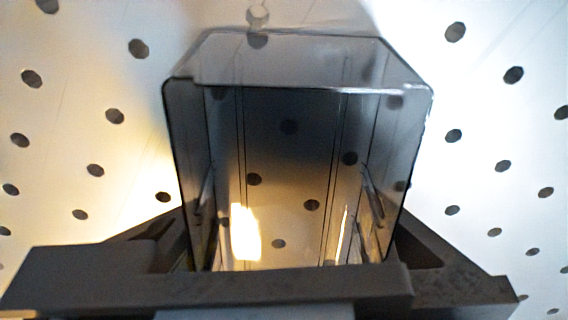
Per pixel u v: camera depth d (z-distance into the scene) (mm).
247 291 71
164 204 137
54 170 127
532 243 154
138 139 120
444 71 108
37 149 122
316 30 100
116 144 121
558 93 113
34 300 74
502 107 115
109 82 108
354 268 72
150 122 116
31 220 141
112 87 109
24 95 110
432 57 105
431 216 143
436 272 97
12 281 78
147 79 108
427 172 130
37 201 135
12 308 73
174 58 104
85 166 126
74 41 101
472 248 155
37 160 124
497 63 107
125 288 74
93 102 112
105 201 136
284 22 99
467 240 152
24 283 77
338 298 69
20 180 129
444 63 106
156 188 132
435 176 131
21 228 143
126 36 100
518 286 171
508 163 130
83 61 104
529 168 130
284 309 70
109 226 143
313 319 68
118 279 76
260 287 71
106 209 138
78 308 72
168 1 95
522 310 183
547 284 171
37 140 119
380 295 68
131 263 78
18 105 112
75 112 114
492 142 123
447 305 90
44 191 132
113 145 121
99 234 146
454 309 90
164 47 102
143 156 124
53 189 132
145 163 126
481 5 97
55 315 74
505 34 102
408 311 73
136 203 136
